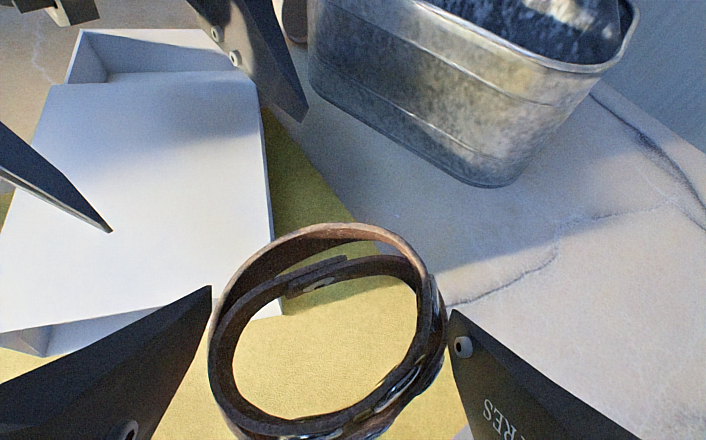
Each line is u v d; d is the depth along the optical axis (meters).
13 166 0.085
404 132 0.345
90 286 0.189
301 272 0.114
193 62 0.354
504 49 0.237
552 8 0.276
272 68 0.130
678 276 0.321
